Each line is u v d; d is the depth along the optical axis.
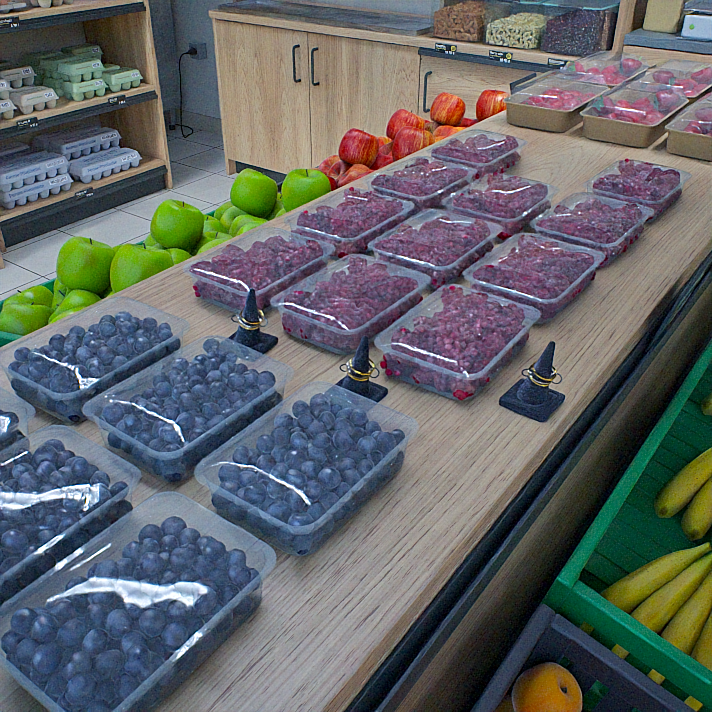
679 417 0.909
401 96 3.014
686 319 0.883
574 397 0.591
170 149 4.147
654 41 2.440
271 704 0.374
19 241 3.105
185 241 1.118
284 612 0.420
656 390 0.871
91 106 3.154
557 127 1.177
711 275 0.846
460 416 0.570
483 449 0.538
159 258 0.923
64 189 3.213
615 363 0.652
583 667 0.534
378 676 0.410
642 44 2.465
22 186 3.061
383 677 0.417
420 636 0.446
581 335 0.670
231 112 3.601
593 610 0.556
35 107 2.997
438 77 2.883
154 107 3.441
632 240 0.816
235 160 3.726
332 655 0.397
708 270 0.876
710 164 1.059
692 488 0.774
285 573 0.443
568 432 0.588
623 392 0.654
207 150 4.134
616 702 0.537
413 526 0.475
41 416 0.569
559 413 0.574
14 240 3.086
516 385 0.595
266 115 3.479
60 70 3.100
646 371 0.782
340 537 0.467
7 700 0.375
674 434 0.883
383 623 0.414
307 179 1.148
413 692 0.481
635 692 0.515
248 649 0.400
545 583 0.706
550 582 0.707
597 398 0.626
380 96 3.072
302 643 0.403
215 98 4.293
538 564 0.658
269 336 0.657
